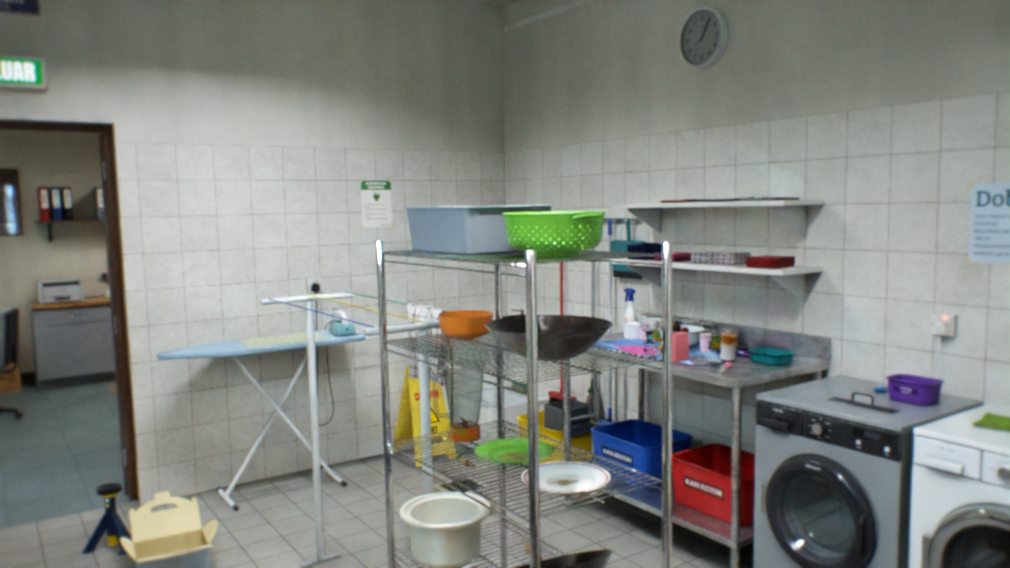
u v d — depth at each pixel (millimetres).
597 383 4906
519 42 5316
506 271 5653
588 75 4758
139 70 4211
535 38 5165
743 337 3914
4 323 6022
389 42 5008
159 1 4240
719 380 3255
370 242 5040
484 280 5552
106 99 4133
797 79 3572
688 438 4008
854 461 2806
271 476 4790
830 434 2873
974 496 2490
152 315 4340
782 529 3045
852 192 3391
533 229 1887
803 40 3532
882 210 3286
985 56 2911
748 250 3871
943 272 3097
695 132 4095
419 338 2613
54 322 7280
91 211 7808
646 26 4328
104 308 7506
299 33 4680
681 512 3609
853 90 3352
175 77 4314
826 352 3535
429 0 5144
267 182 4640
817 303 3574
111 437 5712
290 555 3697
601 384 4875
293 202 4737
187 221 4406
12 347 6185
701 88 4039
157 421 4397
